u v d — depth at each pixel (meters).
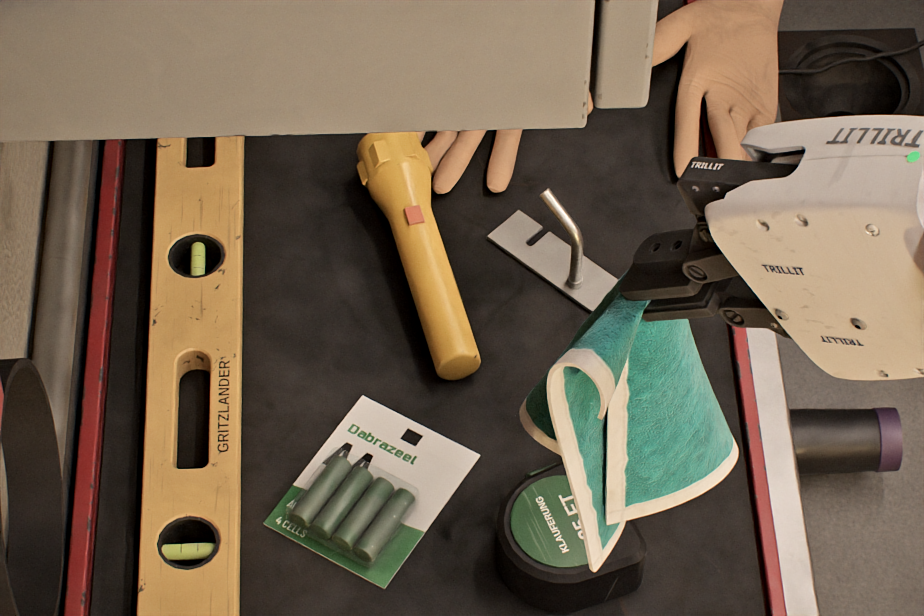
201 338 1.383
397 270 1.448
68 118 0.760
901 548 2.417
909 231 0.731
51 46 0.731
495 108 0.764
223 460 1.327
